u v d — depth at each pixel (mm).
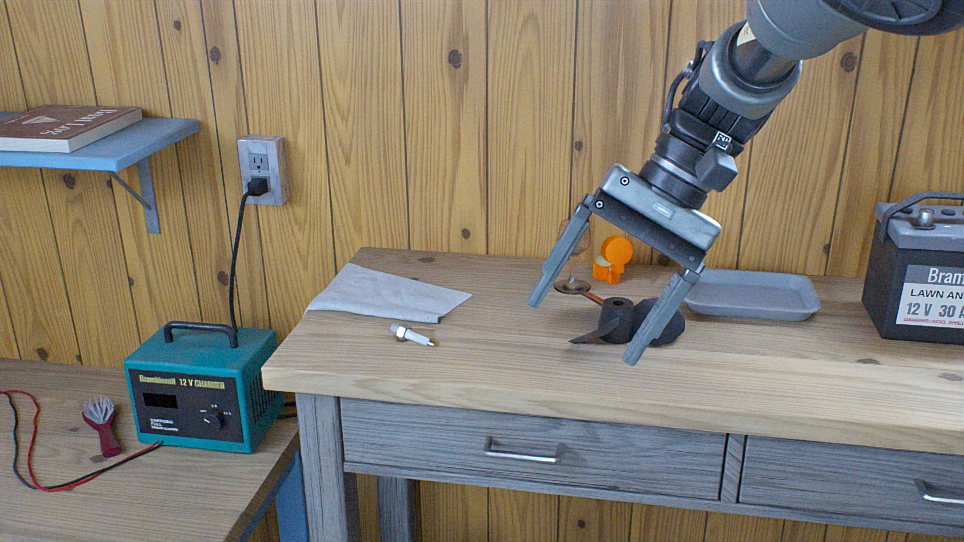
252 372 1439
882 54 1266
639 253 1453
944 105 1278
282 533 1718
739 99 680
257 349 1460
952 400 1057
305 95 1450
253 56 1439
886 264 1195
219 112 1490
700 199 763
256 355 1451
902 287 1166
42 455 1471
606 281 1392
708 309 1267
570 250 791
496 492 1699
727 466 1112
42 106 1497
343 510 1250
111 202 1598
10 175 1615
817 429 1031
